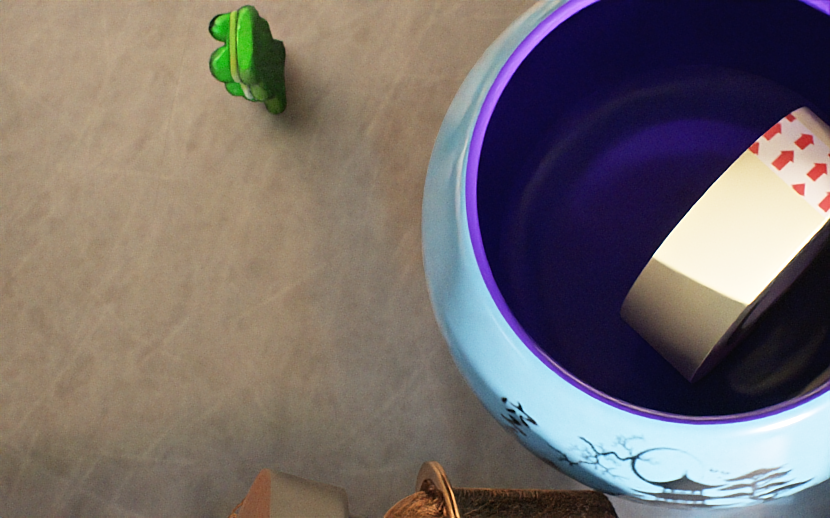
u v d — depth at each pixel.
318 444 0.343
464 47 0.357
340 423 0.343
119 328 0.356
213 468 0.346
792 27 0.319
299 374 0.347
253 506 0.097
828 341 0.324
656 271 0.284
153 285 0.357
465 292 0.283
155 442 0.349
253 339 0.351
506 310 0.277
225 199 0.359
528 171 0.339
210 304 0.354
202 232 0.358
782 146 0.280
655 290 0.286
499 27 0.357
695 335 0.284
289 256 0.353
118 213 0.362
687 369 0.293
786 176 0.277
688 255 0.279
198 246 0.357
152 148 0.364
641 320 0.294
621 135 0.341
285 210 0.356
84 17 0.375
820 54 0.322
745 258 0.275
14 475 0.353
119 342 0.356
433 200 0.295
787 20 0.318
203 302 0.354
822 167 0.280
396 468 0.339
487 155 0.330
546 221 0.339
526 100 0.332
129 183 0.364
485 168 0.331
